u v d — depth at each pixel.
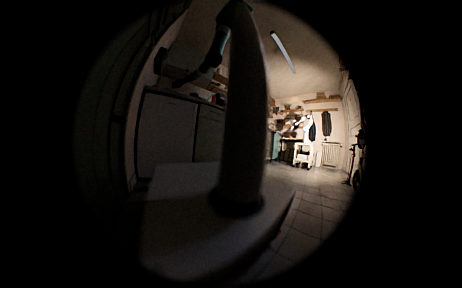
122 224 0.176
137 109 0.561
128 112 0.389
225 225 0.121
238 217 0.141
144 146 0.628
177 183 0.254
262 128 0.161
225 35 0.376
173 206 0.151
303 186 0.719
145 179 0.668
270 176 1.125
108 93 0.179
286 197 0.196
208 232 0.103
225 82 1.703
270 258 0.138
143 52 0.295
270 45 0.940
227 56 1.444
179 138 0.808
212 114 0.986
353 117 0.550
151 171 0.665
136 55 0.248
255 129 0.159
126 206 0.292
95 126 0.145
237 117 0.169
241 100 0.166
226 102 0.202
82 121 0.079
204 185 0.270
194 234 0.095
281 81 1.852
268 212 0.148
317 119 1.684
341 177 0.636
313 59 0.762
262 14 0.408
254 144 0.159
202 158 0.948
